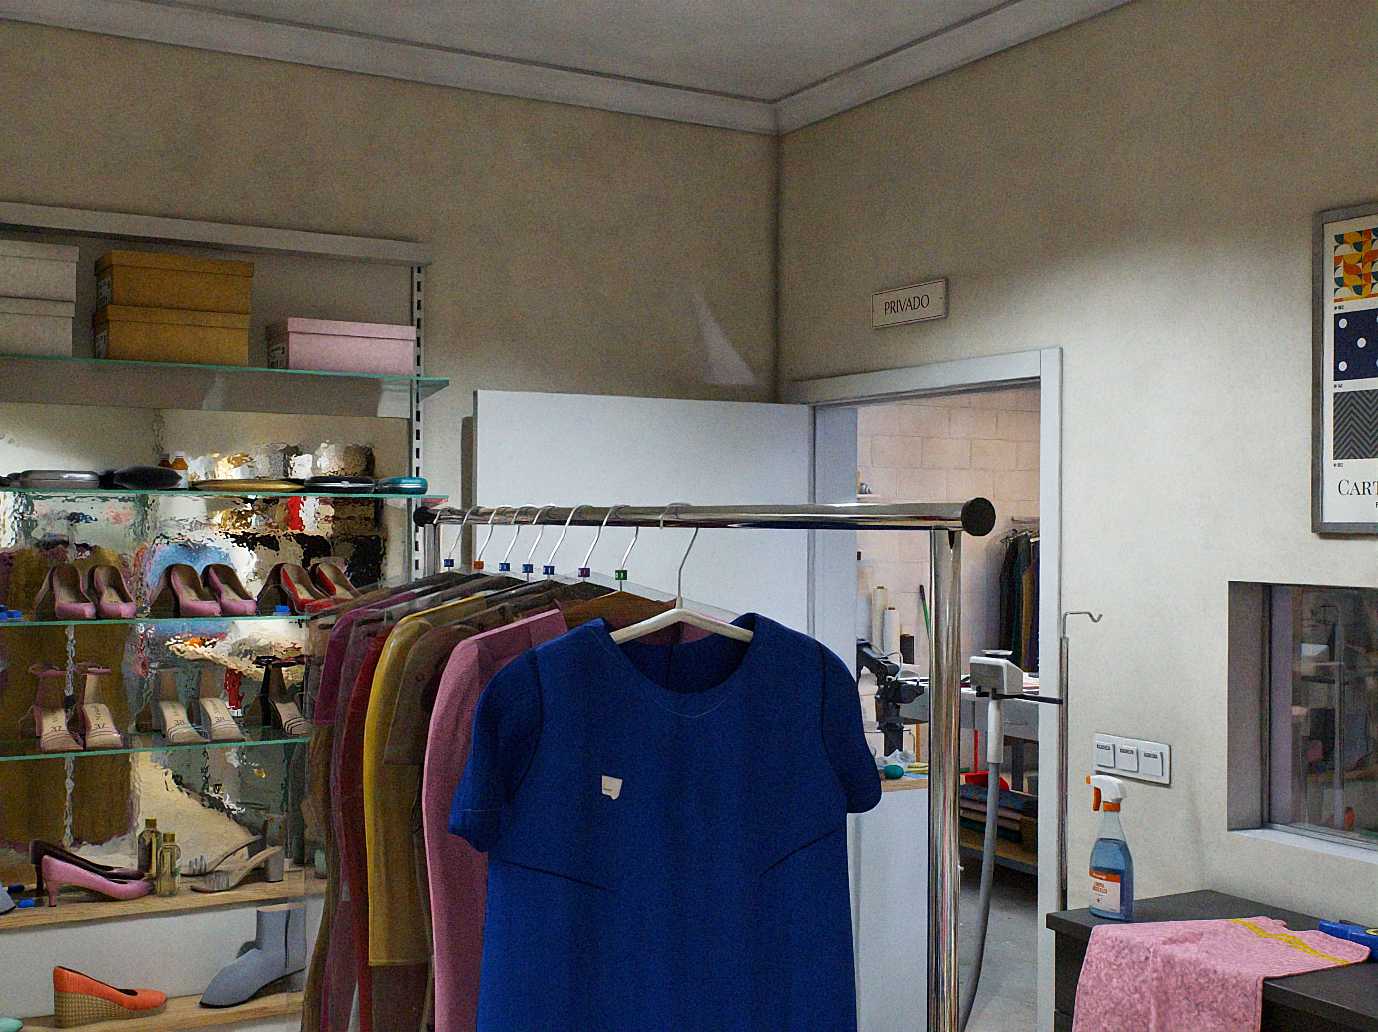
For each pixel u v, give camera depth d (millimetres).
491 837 1668
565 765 1699
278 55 4115
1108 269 3671
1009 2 3873
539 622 1856
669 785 1758
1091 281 3718
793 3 3899
